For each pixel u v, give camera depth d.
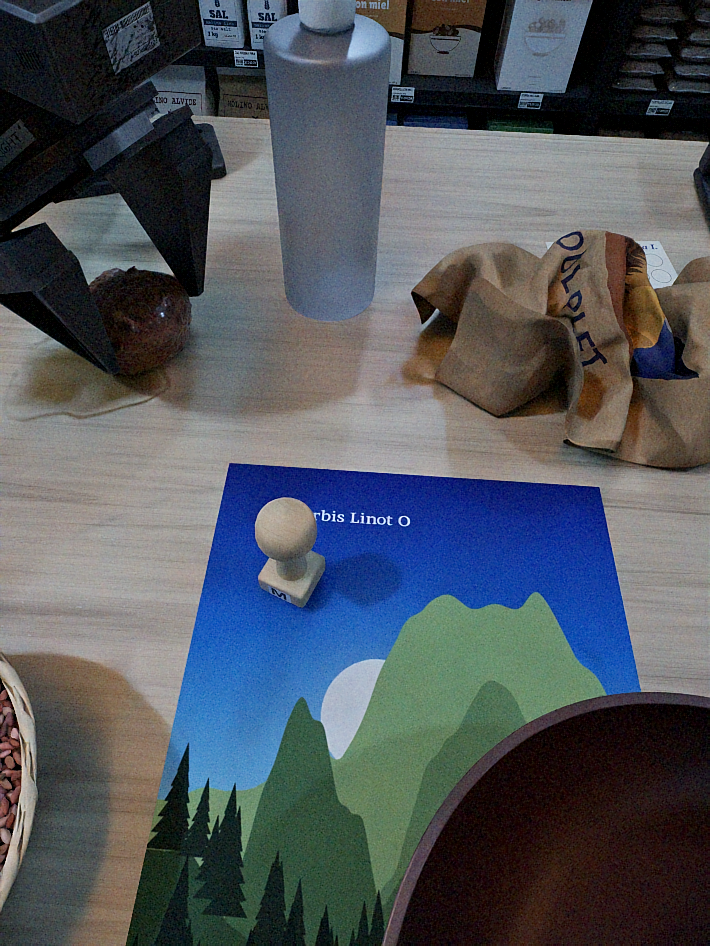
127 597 0.288
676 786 0.209
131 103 0.270
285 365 0.376
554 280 0.349
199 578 0.294
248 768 0.247
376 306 0.409
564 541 0.309
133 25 0.194
